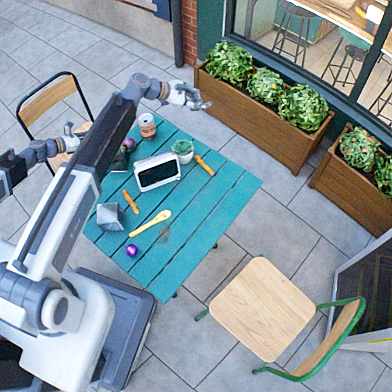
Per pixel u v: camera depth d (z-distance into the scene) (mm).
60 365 587
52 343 610
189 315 1676
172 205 1187
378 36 1254
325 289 1709
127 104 790
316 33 2552
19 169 862
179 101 939
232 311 1252
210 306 1265
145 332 1511
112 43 2821
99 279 1544
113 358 1334
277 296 1273
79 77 2595
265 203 1980
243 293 1285
